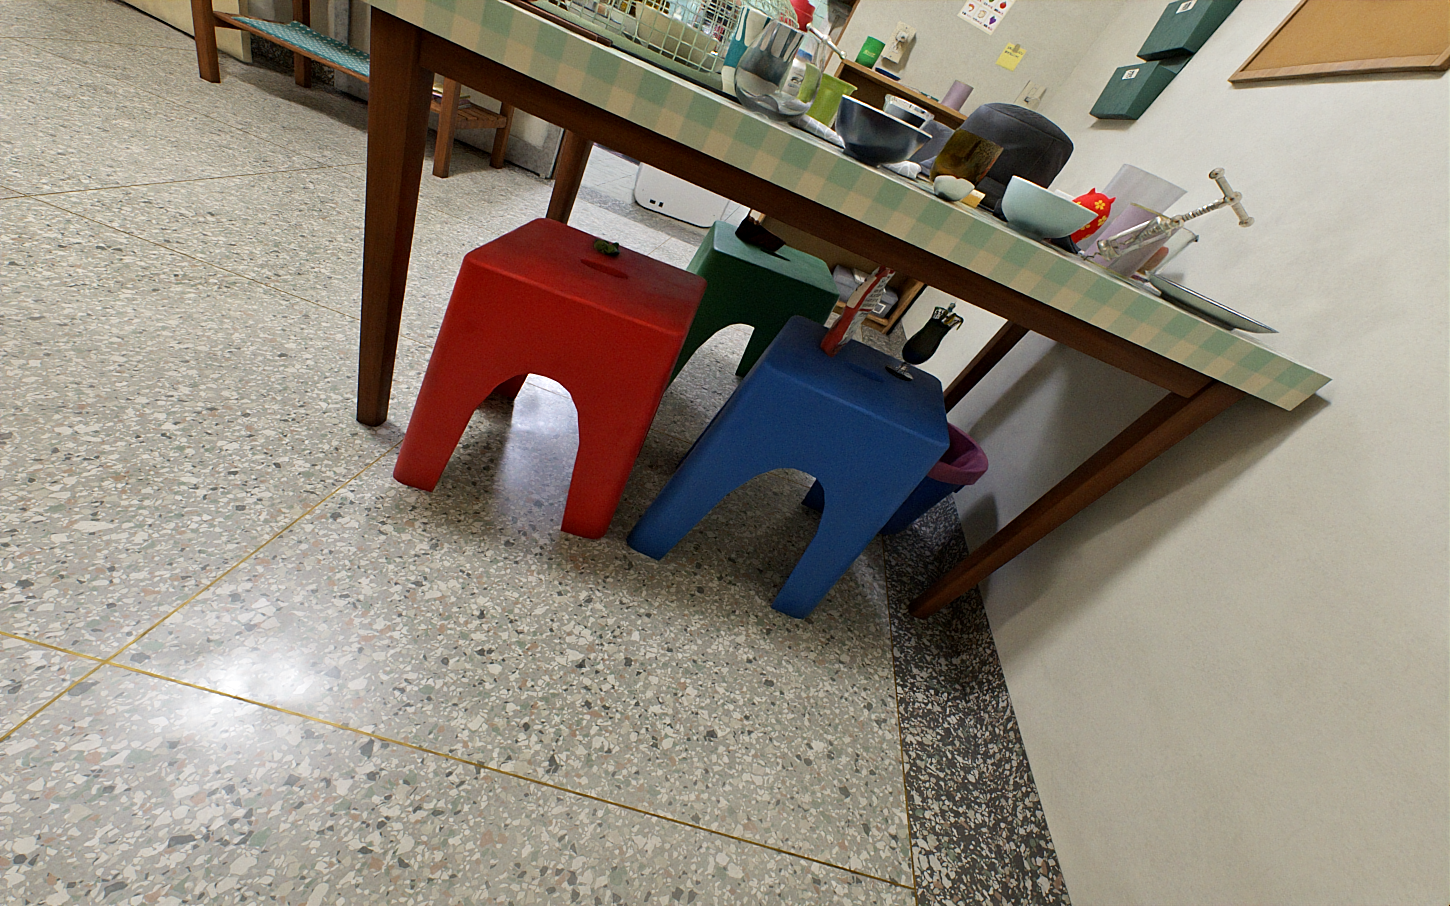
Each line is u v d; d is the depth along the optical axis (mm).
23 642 594
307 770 594
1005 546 984
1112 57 1888
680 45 760
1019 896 743
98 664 602
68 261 1065
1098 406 1087
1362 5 972
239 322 1102
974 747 935
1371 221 777
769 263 1216
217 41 2320
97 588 657
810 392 785
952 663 1075
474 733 679
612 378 798
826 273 1335
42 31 1863
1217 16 1369
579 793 668
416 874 560
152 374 928
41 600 629
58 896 467
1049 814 763
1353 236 789
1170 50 1469
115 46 1987
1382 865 476
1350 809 512
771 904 650
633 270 884
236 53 2318
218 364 997
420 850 575
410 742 647
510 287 726
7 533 669
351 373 1104
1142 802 668
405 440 892
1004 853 793
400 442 1008
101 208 1229
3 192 1153
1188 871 596
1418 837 465
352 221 1607
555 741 705
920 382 961
